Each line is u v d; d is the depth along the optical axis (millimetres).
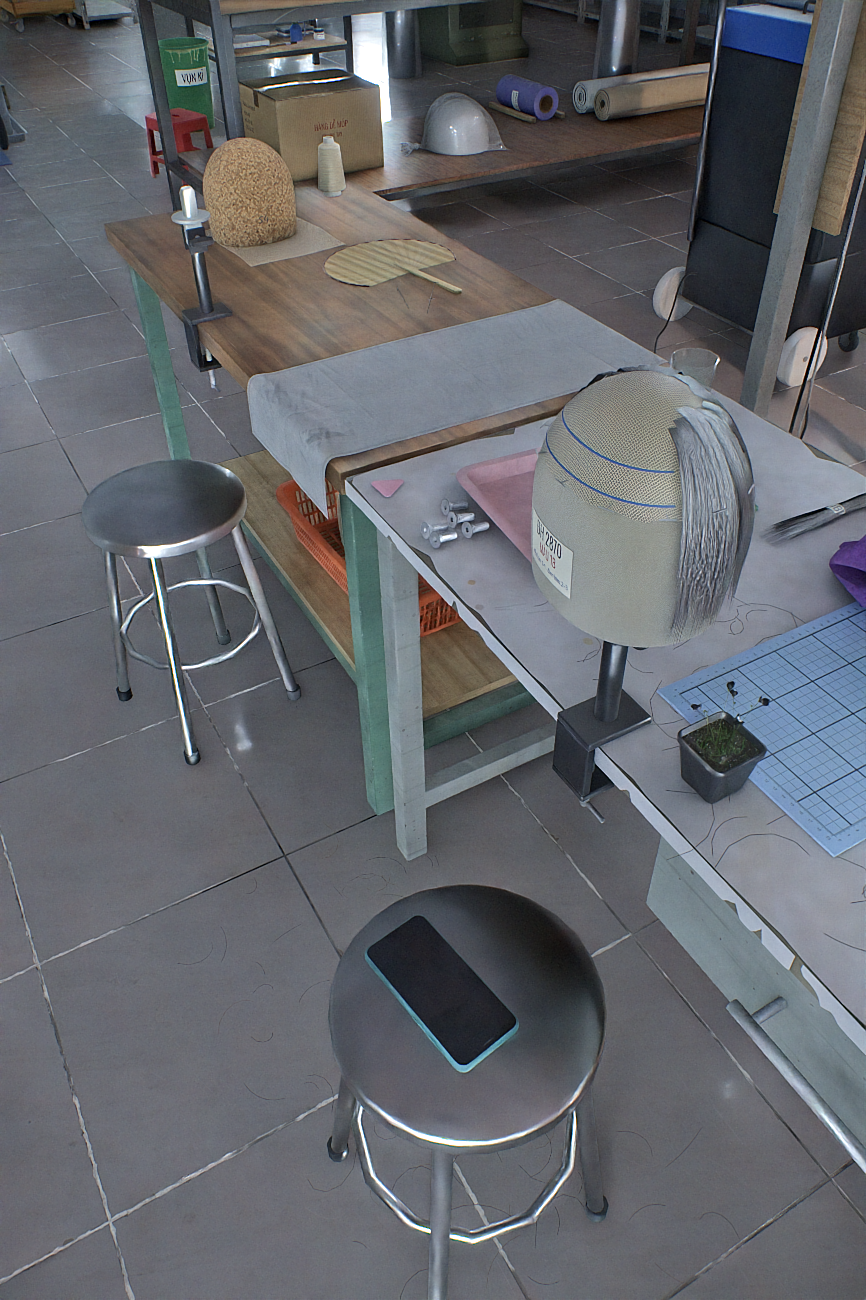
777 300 2022
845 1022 679
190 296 1665
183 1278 1199
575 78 6299
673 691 911
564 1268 1202
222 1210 1257
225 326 1567
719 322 3349
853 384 2986
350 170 3930
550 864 1659
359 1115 1145
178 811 1758
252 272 1746
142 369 3134
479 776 1626
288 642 2106
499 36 6752
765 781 826
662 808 810
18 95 6170
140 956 1537
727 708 893
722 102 2841
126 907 1606
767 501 1158
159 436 2800
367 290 1674
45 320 3445
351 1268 1205
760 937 739
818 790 818
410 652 1355
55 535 2428
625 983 1491
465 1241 1046
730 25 2720
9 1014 1466
